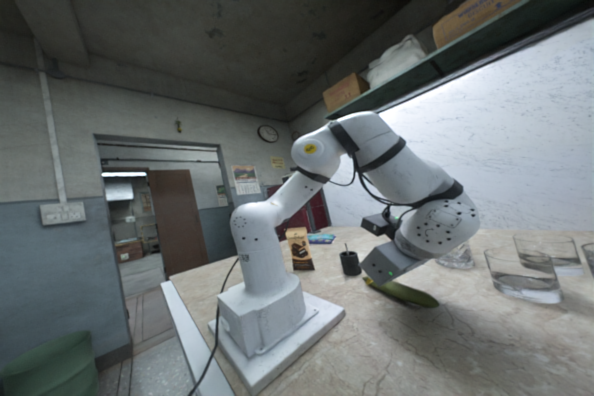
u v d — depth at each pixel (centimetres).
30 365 96.1
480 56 116.2
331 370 24.2
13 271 104.5
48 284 110.9
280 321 29.5
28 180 113.8
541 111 62.3
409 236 28.9
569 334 24.5
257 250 32.4
